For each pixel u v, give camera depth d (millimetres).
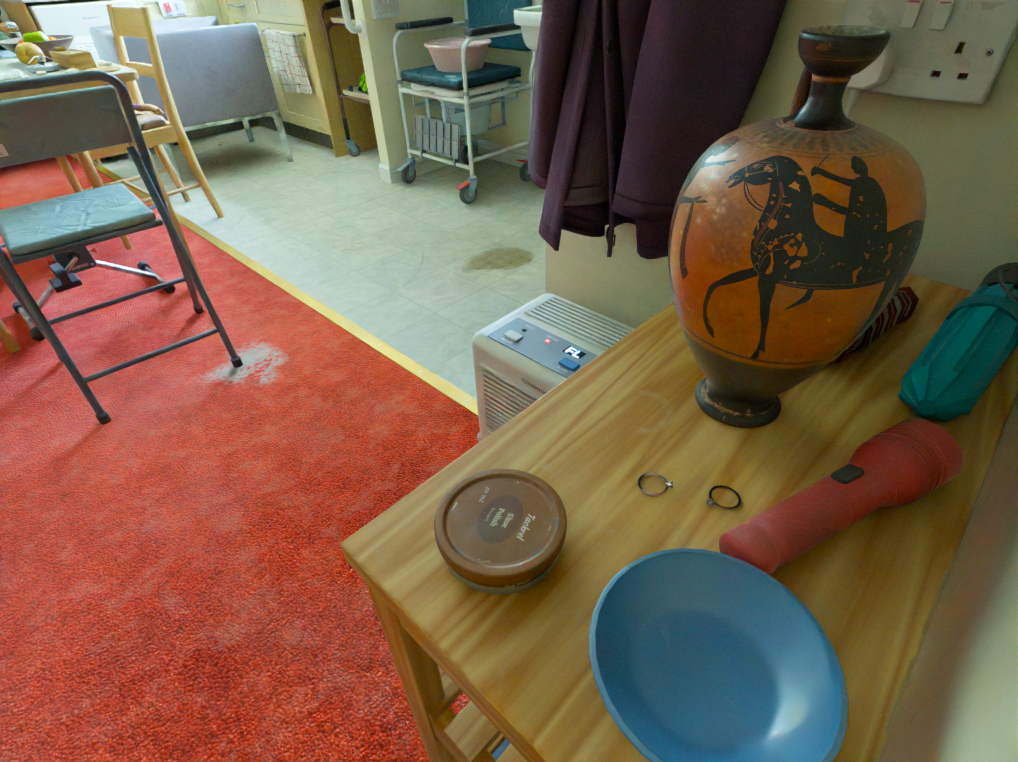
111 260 2360
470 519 326
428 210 2704
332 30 3109
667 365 475
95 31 2907
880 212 278
